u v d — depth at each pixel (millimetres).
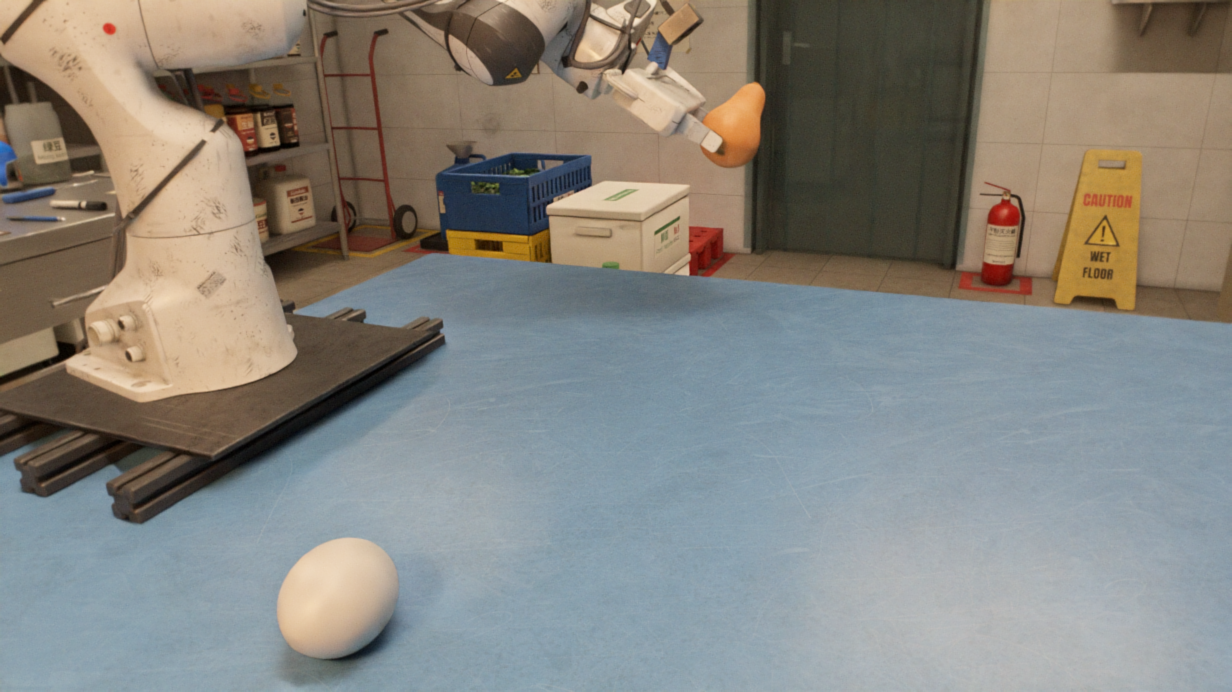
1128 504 624
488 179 2738
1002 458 694
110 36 684
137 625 530
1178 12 3388
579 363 915
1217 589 530
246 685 479
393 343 884
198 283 762
